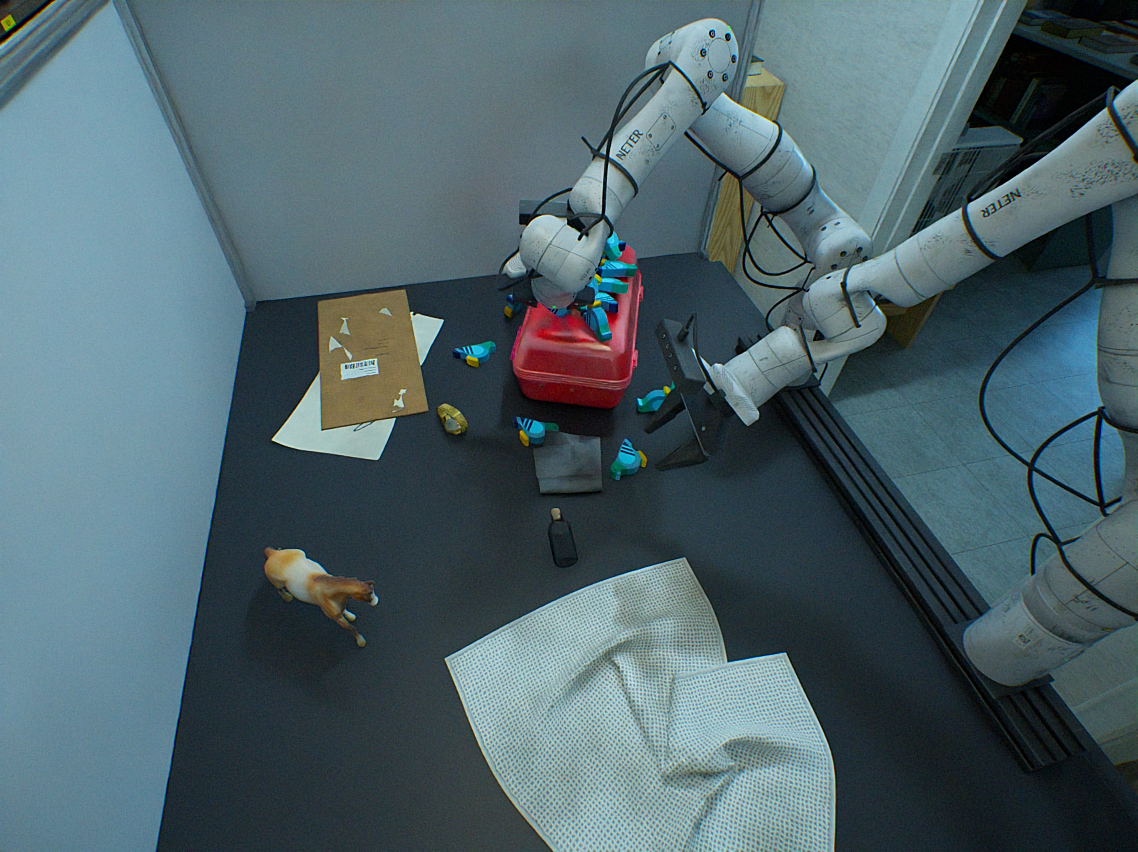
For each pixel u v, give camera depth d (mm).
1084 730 823
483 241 1448
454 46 1136
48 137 719
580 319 1107
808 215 995
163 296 961
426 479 1074
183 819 717
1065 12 4927
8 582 542
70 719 591
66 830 561
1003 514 1955
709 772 748
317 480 1064
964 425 2227
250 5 1017
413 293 1456
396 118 1201
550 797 742
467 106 1218
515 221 1430
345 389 1217
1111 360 578
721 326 1408
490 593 928
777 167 870
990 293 2830
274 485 1054
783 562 983
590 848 708
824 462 1091
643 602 923
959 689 852
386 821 722
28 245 648
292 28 1054
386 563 957
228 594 912
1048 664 753
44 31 712
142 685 723
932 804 753
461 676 838
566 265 733
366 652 860
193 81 1074
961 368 2450
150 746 718
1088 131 511
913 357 2488
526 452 1125
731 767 763
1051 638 719
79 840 576
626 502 1054
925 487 2021
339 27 1070
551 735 786
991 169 2039
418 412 1180
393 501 1039
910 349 2523
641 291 1315
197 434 1002
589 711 812
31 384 616
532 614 904
